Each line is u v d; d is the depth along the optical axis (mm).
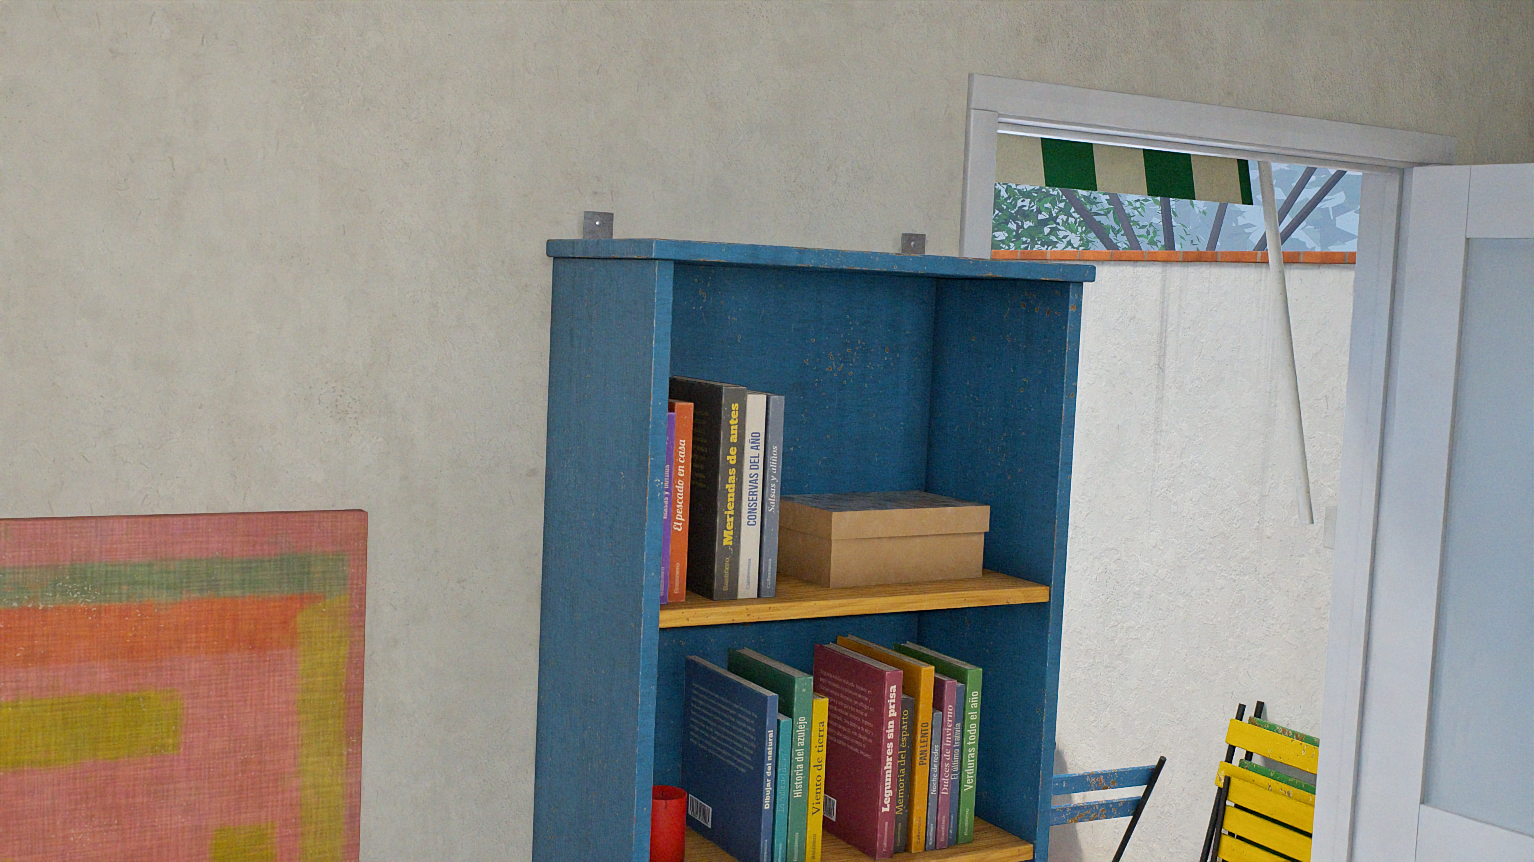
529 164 2031
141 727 1839
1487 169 2690
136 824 1846
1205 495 3752
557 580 2037
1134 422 3957
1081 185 2962
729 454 1901
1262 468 3602
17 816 1784
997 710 2207
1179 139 2558
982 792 2236
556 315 2039
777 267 2041
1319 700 3463
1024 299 2157
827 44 2223
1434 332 2768
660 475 1818
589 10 2051
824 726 2007
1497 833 2691
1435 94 2821
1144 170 3044
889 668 2062
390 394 1972
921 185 2319
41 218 1766
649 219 2118
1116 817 3748
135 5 1792
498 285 2026
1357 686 2937
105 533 1801
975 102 2337
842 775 2119
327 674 1937
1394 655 2835
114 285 1809
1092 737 4089
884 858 2058
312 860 1950
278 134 1880
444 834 2059
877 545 2061
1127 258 3949
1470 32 2850
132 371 1826
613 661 1891
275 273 1893
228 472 1888
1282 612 3552
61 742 1799
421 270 1977
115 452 1825
